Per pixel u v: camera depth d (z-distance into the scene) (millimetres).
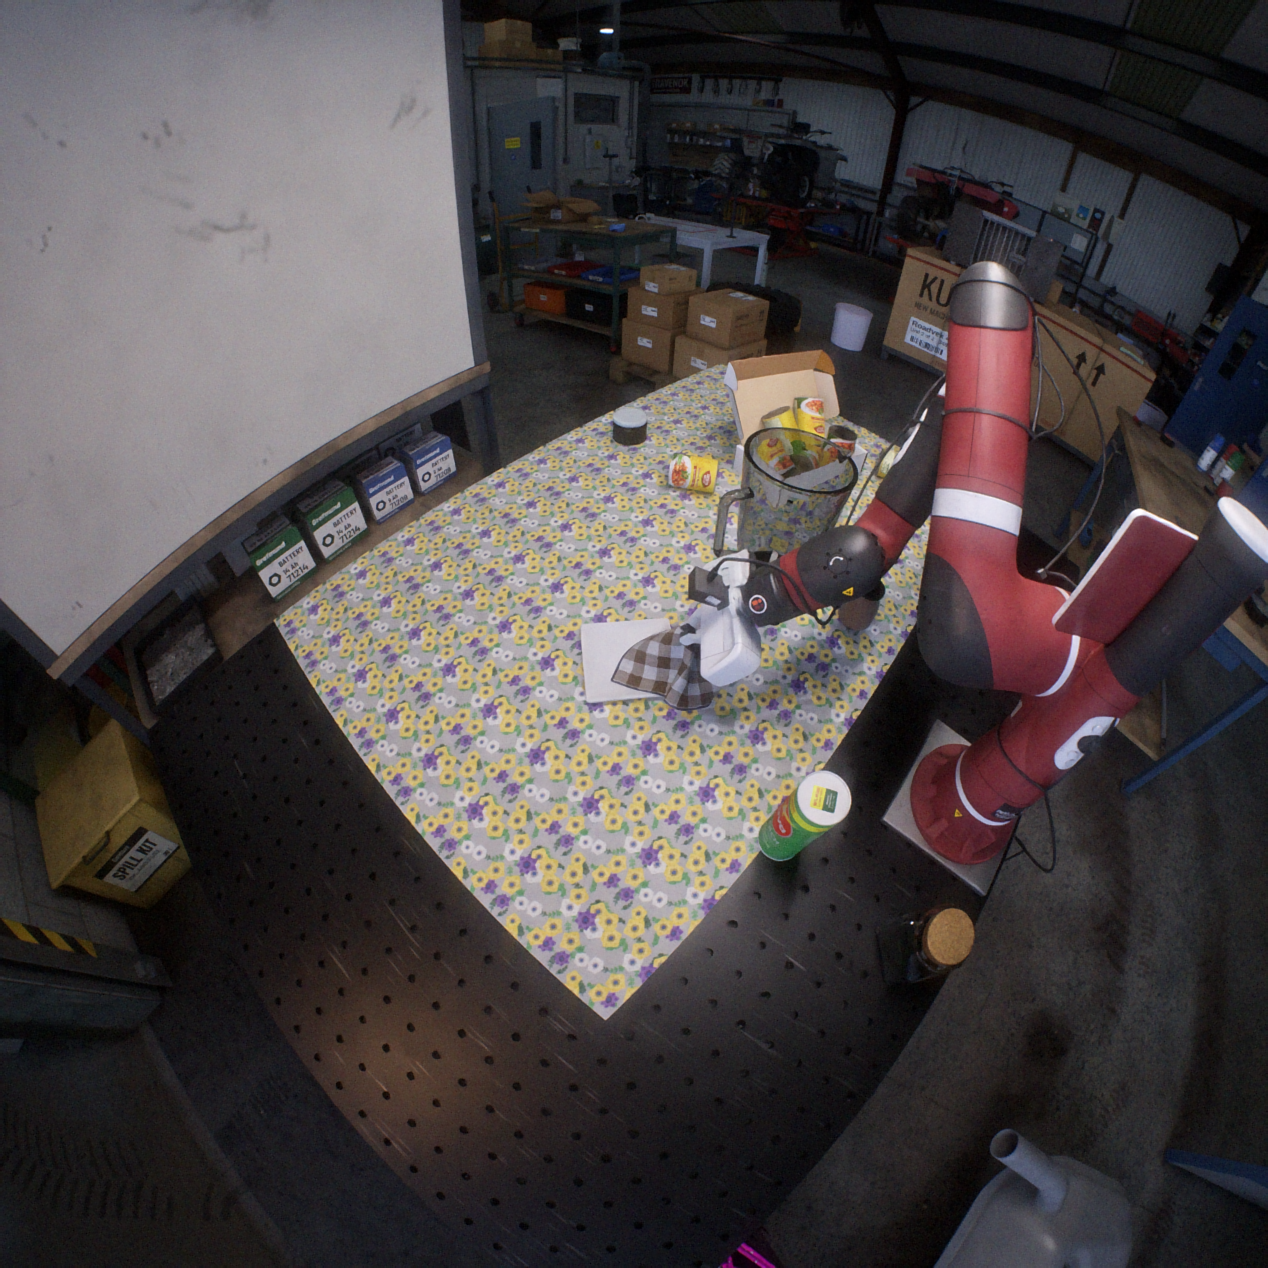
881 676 878
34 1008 509
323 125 499
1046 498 2602
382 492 1315
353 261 750
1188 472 1407
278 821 670
